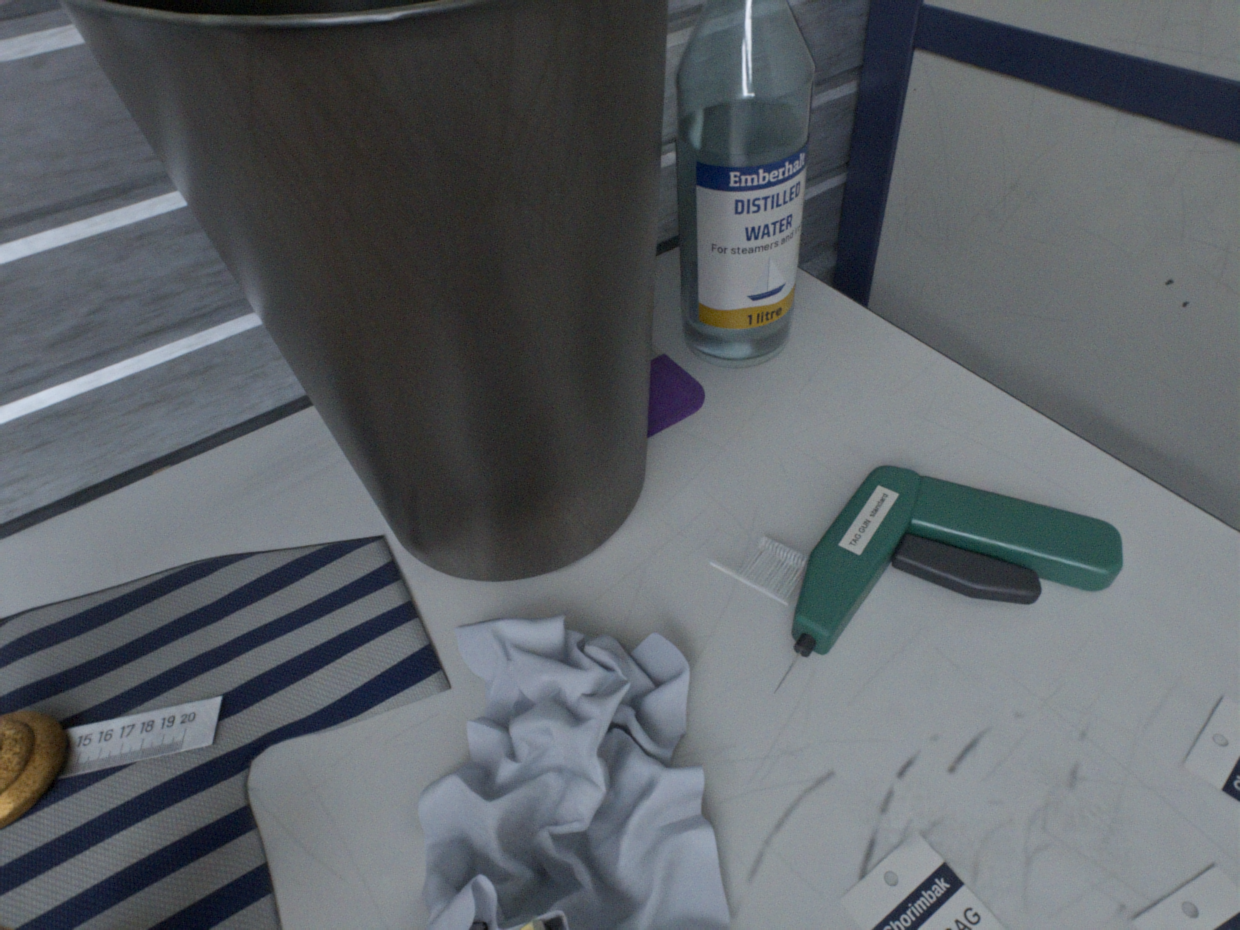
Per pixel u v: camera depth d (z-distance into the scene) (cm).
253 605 43.0
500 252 24.1
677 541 43.8
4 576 46.5
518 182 22.4
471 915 26.5
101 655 41.6
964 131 60.7
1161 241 52.1
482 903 27.8
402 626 41.1
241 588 43.9
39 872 34.1
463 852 32.3
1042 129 55.4
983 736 34.7
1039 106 54.9
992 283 65.0
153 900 32.8
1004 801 32.7
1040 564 39.0
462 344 26.9
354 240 23.2
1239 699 34.9
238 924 31.9
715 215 45.3
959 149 61.8
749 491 46.0
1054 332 62.1
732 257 47.0
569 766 31.4
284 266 25.3
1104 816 32.0
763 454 48.0
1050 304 61.3
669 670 36.8
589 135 22.8
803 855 31.9
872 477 42.7
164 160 25.6
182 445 52.1
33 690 40.4
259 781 36.2
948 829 32.2
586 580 42.5
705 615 40.3
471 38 18.7
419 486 35.0
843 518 40.9
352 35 18.1
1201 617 37.8
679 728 35.9
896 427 48.6
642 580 42.2
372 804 35.0
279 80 19.3
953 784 33.4
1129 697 35.4
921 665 37.3
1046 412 66.4
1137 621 38.0
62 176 39.9
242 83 19.6
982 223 63.2
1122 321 56.9
